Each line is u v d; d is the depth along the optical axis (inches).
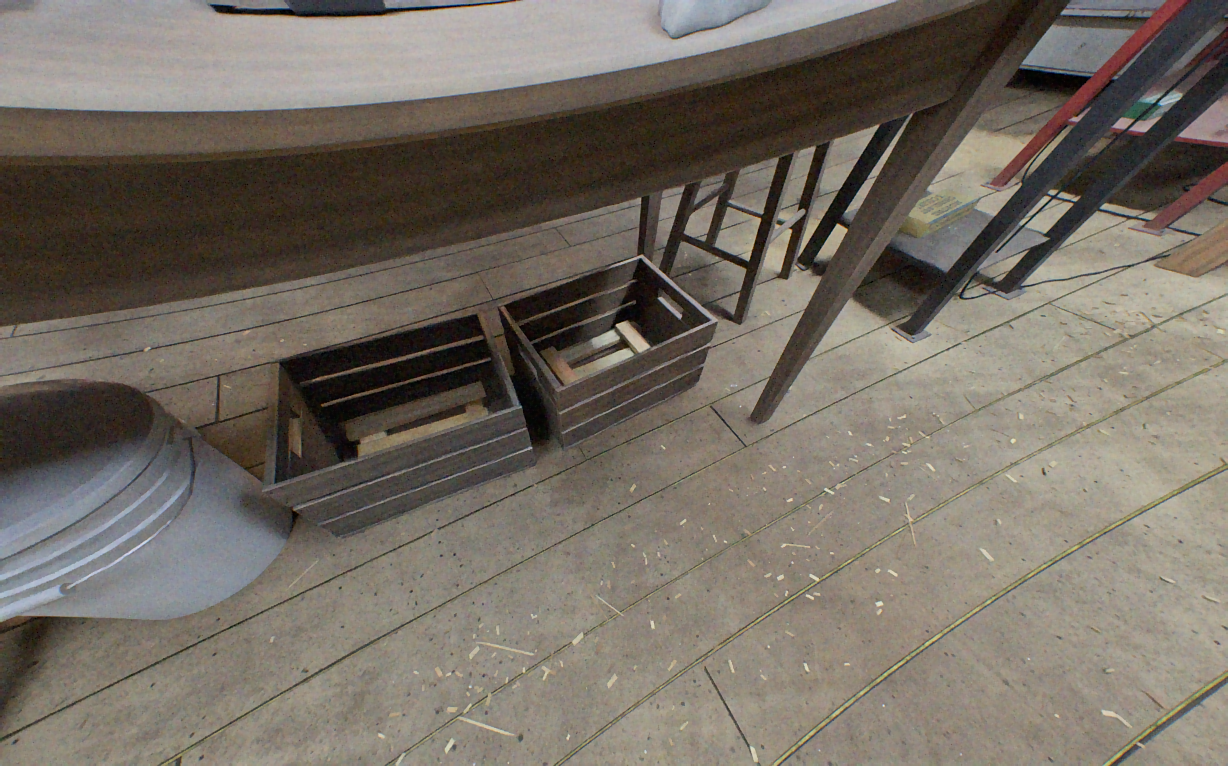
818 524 37.05
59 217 10.15
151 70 8.31
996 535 37.04
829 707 29.41
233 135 8.29
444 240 13.81
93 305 11.39
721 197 58.23
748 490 39.18
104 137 7.82
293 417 35.01
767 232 45.47
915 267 61.25
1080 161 77.37
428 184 12.44
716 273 60.93
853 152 85.08
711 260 63.01
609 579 34.12
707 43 11.19
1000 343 51.47
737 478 39.96
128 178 10.06
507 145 12.69
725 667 30.54
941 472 40.65
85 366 48.33
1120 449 42.54
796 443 42.52
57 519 22.72
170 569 28.62
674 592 33.55
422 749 27.98
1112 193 47.97
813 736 28.51
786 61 12.58
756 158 17.74
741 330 53.23
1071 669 31.60
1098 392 46.78
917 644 31.86
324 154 10.97
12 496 23.49
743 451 41.87
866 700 29.74
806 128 17.95
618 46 10.88
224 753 28.44
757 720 28.84
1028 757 28.73
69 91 7.53
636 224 69.51
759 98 15.82
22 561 23.17
